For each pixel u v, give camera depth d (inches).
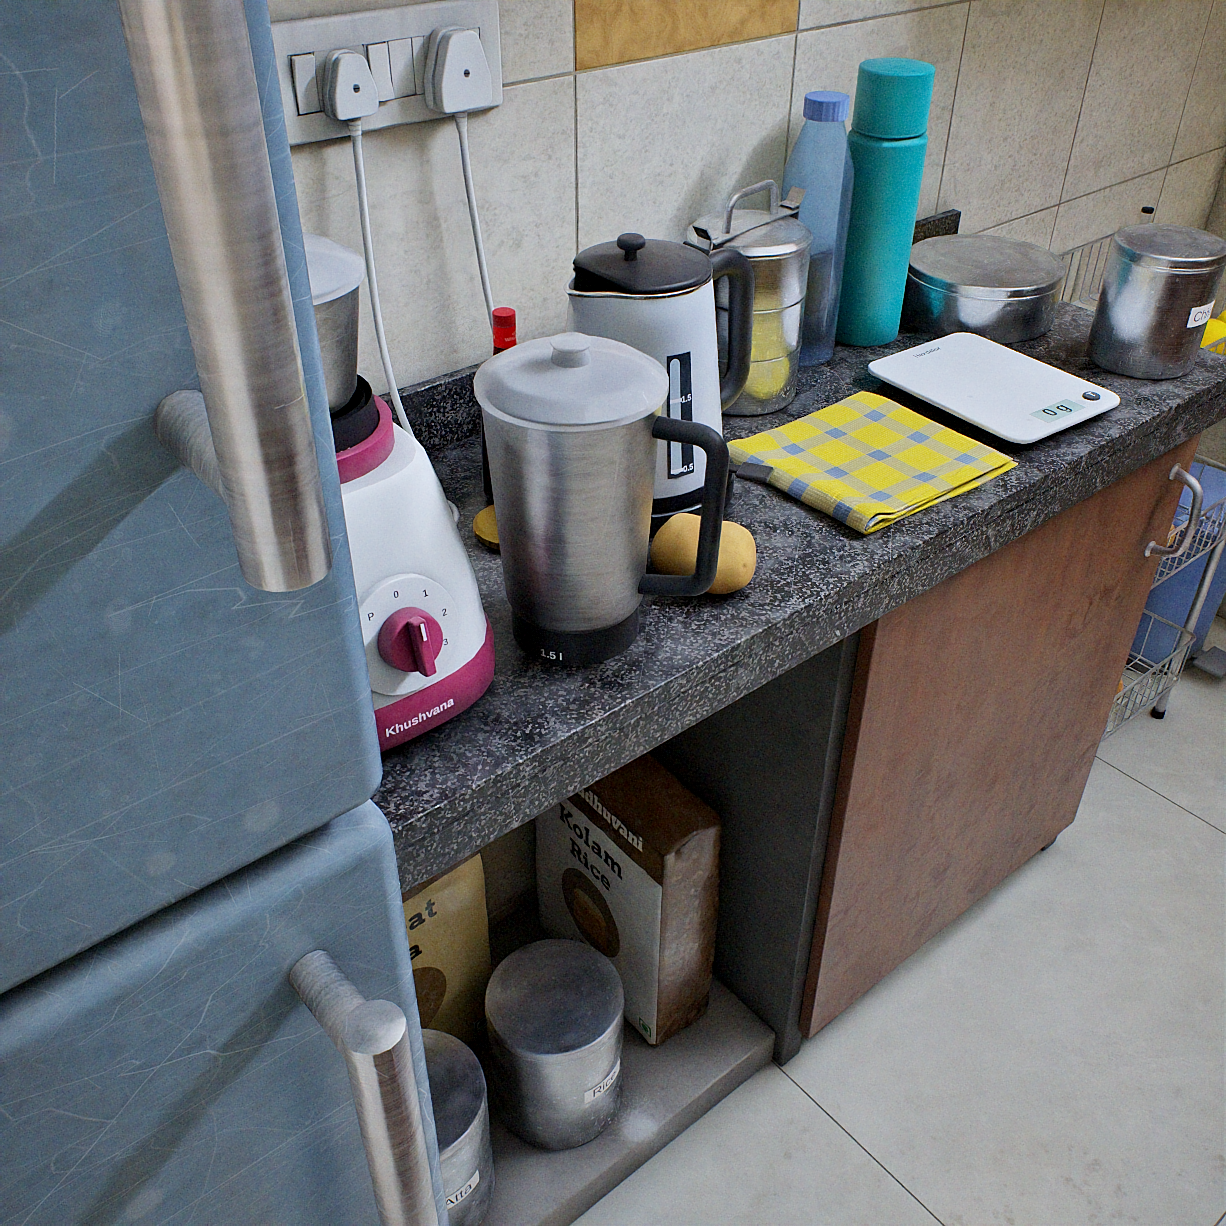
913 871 58.45
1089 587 56.26
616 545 33.71
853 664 46.38
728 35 47.90
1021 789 63.10
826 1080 60.72
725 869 58.11
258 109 9.10
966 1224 54.95
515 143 43.78
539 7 41.88
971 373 51.24
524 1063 51.58
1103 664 62.39
